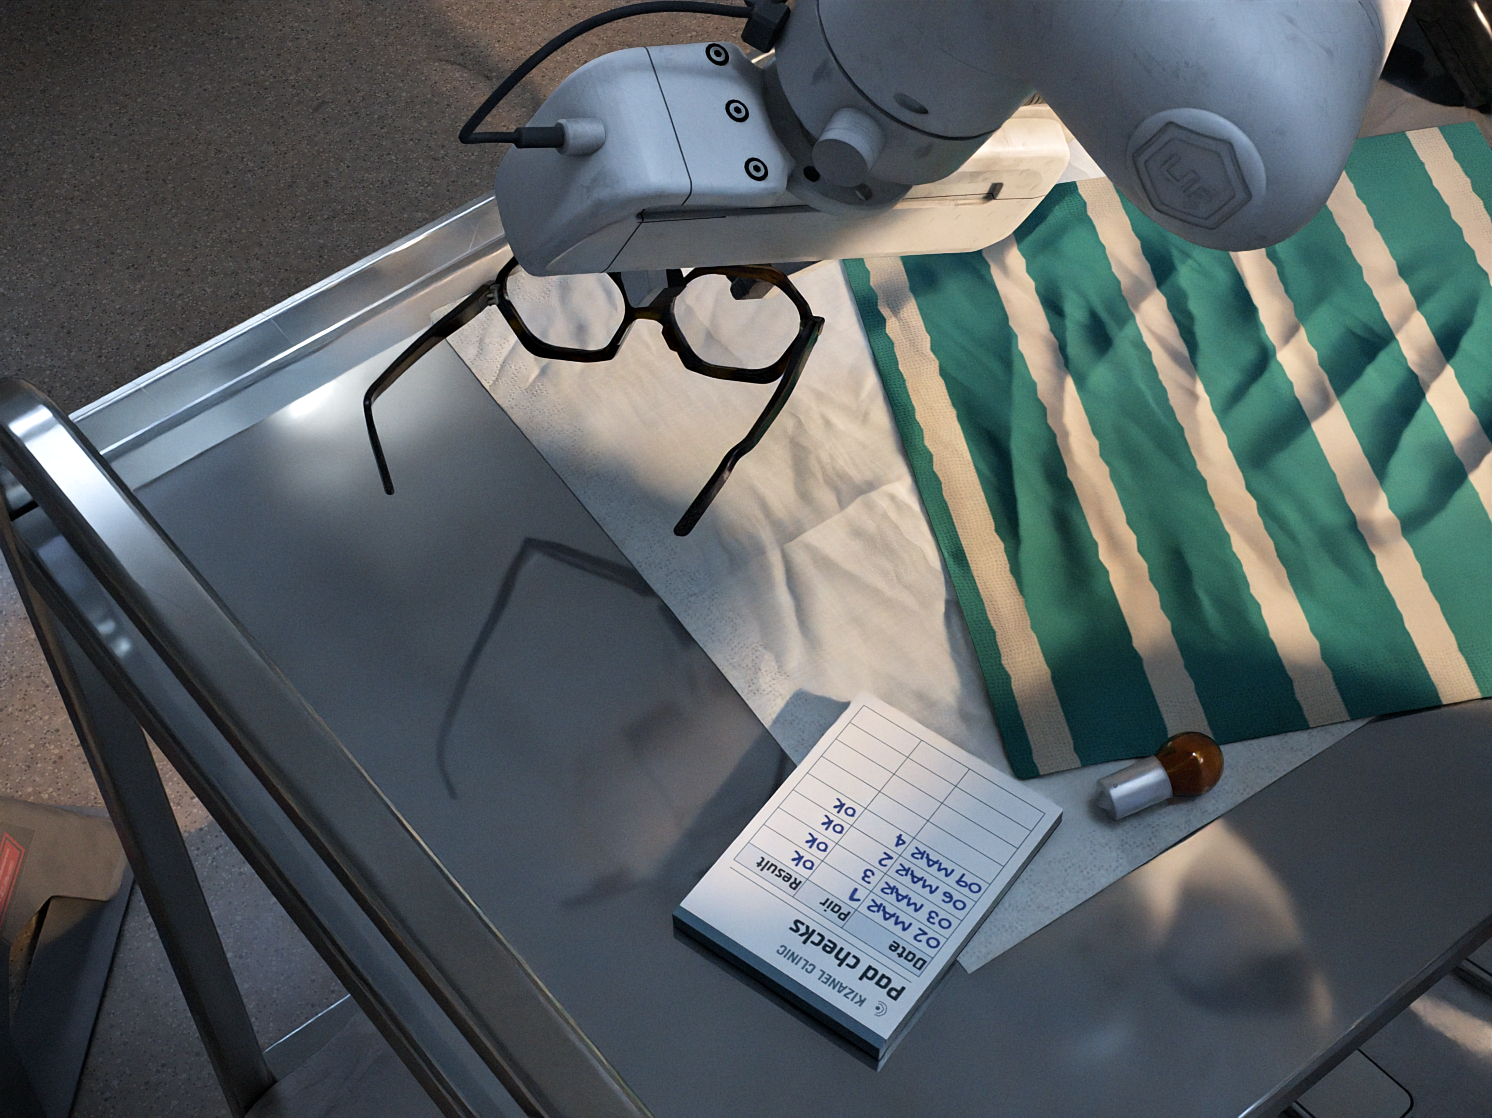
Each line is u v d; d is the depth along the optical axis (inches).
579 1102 26.61
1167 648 34.79
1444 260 39.62
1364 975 31.55
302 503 36.80
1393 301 39.06
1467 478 36.69
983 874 32.13
